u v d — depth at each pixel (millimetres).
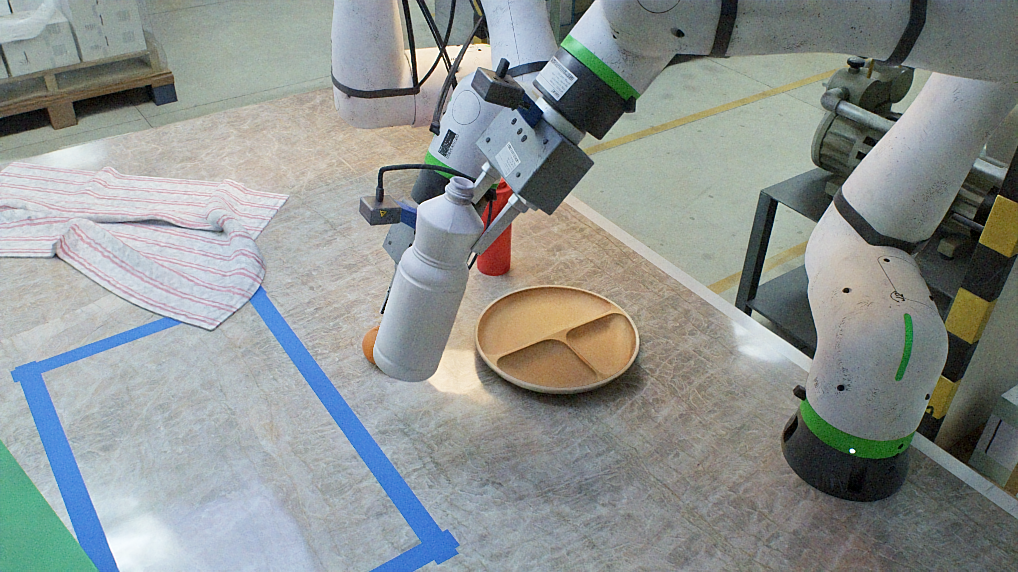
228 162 1705
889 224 1053
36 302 1330
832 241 1100
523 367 1222
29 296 1342
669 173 3468
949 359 1868
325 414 1151
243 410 1154
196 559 964
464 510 1028
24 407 1148
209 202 1502
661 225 3149
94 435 1110
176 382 1194
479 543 991
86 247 1440
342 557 971
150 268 1383
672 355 1266
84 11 3543
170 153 1729
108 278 1378
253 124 1843
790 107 4011
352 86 1457
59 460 1075
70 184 1613
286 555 971
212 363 1227
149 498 1031
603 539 999
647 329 1314
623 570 966
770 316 2499
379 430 1130
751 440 1132
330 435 1121
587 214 1585
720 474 1083
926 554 993
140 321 1299
